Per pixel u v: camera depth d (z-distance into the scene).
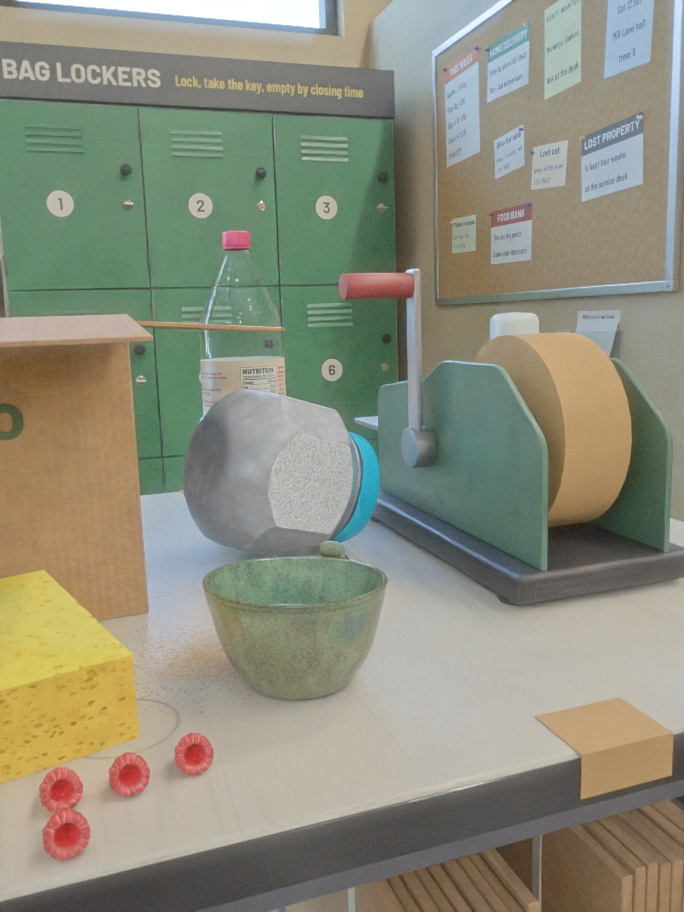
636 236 1.704
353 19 2.999
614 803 0.479
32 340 0.446
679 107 1.553
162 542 0.824
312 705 0.466
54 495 0.584
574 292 1.916
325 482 0.703
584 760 0.404
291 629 0.436
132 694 0.433
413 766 0.399
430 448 0.749
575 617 0.586
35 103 2.282
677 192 1.581
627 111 1.698
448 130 2.456
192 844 0.345
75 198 2.354
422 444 0.747
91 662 0.419
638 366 1.754
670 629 0.558
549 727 0.430
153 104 2.389
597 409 0.618
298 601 0.539
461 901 0.581
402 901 0.583
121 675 0.424
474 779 0.388
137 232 2.426
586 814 0.473
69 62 2.296
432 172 2.617
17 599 0.520
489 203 2.264
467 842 0.446
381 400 0.878
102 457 0.593
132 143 2.384
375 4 3.018
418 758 0.406
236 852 0.347
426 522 0.754
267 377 0.910
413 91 2.700
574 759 0.404
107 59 2.328
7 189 2.291
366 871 0.427
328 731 0.436
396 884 0.600
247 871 0.351
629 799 0.482
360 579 0.522
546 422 0.629
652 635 0.549
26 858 0.339
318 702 0.469
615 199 1.758
